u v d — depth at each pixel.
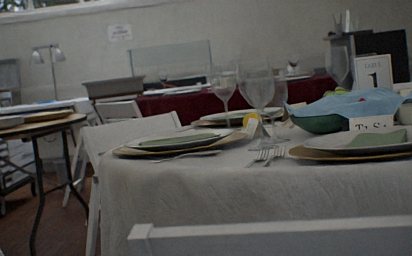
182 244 0.808
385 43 5.774
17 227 5.051
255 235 0.779
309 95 4.895
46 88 8.391
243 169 1.295
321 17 8.164
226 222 1.293
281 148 1.465
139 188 1.453
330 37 6.560
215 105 4.777
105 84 6.124
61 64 8.376
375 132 1.457
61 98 8.412
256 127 1.799
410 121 1.618
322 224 0.764
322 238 0.761
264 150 1.578
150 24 8.278
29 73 8.406
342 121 1.629
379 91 1.910
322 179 1.191
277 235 0.773
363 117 1.546
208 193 1.303
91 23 8.314
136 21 8.283
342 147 1.377
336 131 1.726
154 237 0.813
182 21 8.254
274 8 8.184
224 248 0.797
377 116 1.537
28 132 3.386
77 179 6.360
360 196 1.170
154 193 1.429
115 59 8.336
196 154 1.579
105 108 4.786
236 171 1.288
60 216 5.266
